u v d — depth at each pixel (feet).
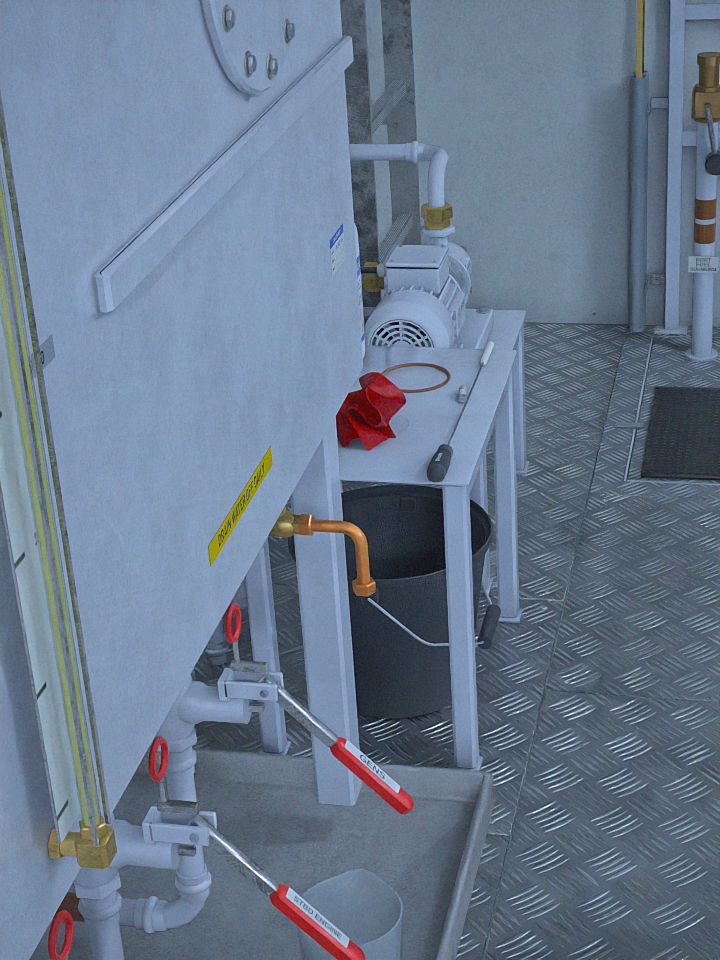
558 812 7.588
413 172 12.071
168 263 4.466
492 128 12.315
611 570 9.483
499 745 8.068
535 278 12.740
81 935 6.982
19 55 3.529
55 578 3.505
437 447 7.539
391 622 7.971
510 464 8.654
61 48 3.736
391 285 9.173
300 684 8.641
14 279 3.271
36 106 3.621
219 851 4.915
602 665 8.629
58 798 3.737
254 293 5.234
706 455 10.639
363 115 10.573
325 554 6.842
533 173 12.394
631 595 9.229
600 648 8.773
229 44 4.756
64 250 3.799
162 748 4.874
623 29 11.814
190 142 4.595
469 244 12.735
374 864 7.273
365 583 6.400
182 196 4.462
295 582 9.575
